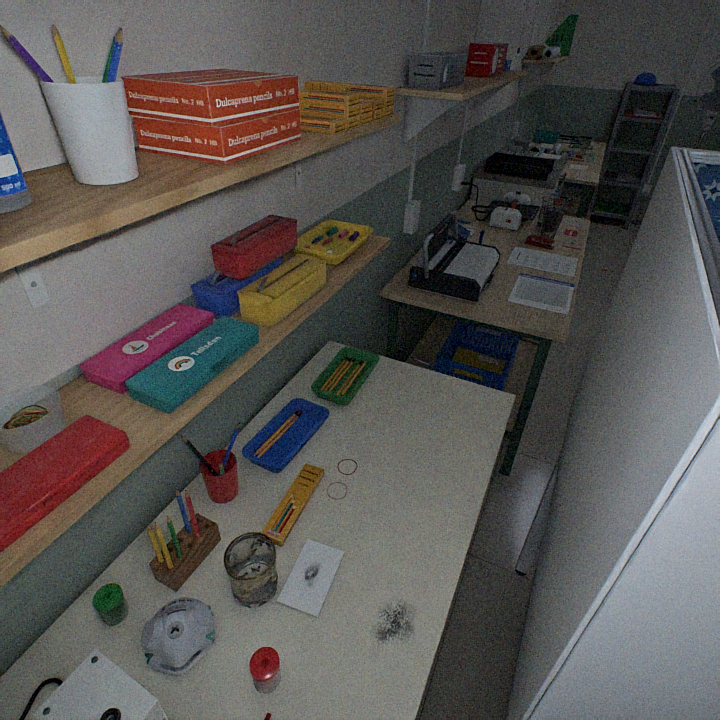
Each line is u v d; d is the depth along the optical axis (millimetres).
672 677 426
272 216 1001
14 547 481
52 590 779
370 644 761
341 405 1235
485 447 1129
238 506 968
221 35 785
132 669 721
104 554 866
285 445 1107
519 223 2388
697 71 4193
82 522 798
